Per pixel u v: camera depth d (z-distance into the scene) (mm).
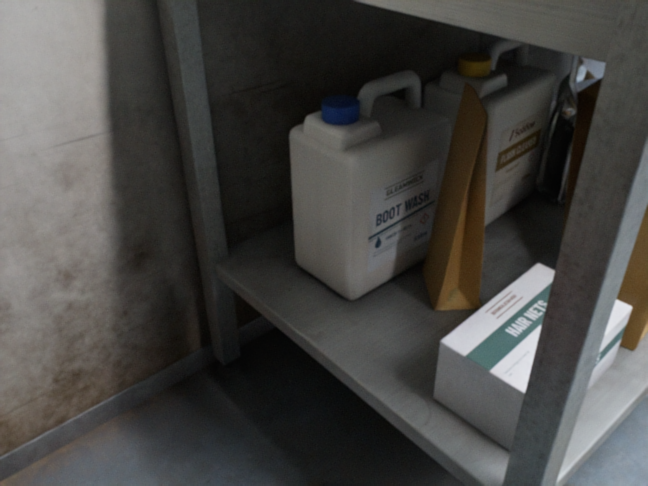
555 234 978
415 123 793
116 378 959
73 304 851
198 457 922
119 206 834
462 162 742
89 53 722
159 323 970
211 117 872
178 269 950
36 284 801
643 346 765
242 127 916
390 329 797
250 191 980
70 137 749
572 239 407
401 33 1058
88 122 756
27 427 887
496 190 959
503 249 945
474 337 653
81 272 838
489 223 1007
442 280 799
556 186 1056
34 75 692
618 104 349
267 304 842
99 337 904
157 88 798
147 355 981
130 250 876
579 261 409
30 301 806
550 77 947
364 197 753
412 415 679
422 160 801
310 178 790
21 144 714
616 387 710
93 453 930
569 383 457
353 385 734
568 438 517
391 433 954
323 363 772
